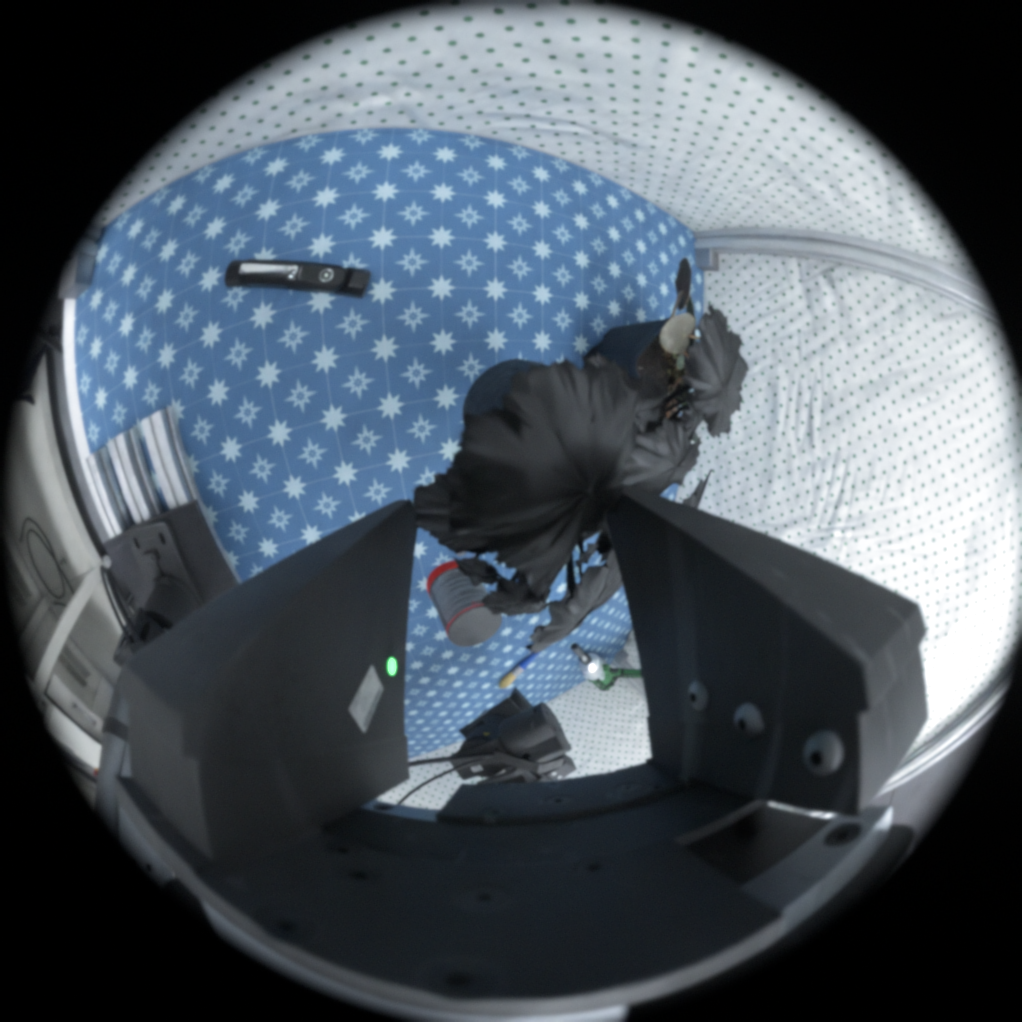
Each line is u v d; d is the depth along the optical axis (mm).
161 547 142
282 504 249
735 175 116
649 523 66
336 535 62
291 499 253
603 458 59
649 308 357
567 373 51
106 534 342
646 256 308
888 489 197
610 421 56
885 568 209
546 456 56
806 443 326
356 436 265
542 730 269
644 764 57
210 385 155
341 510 289
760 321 323
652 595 66
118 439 85
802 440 332
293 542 272
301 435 233
